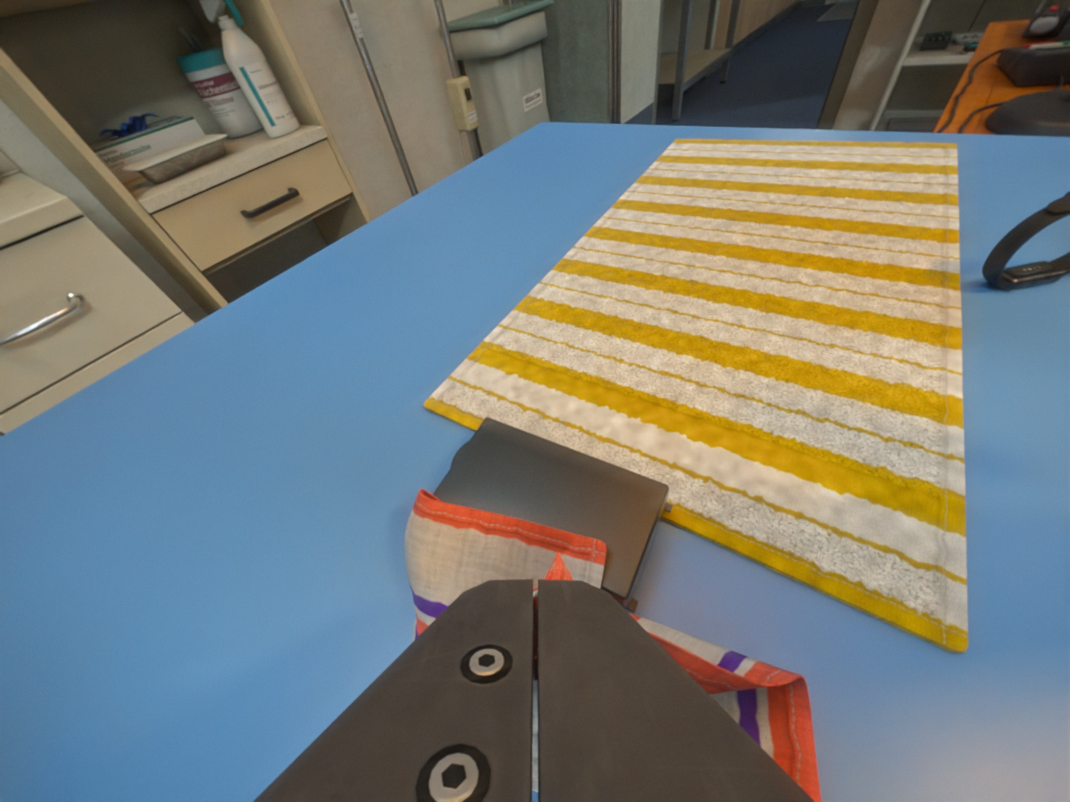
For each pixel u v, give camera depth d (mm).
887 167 397
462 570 179
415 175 1652
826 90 2888
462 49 1480
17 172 872
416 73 1500
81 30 868
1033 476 188
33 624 220
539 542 177
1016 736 135
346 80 1324
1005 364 231
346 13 984
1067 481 185
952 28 1799
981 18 1738
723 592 177
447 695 56
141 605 217
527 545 179
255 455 278
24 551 254
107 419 332
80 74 888
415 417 278
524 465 205
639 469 219
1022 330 245
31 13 813
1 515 278
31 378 692
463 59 1505
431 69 1541
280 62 916
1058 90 541
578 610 76
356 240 494
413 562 182
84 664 201
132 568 233
